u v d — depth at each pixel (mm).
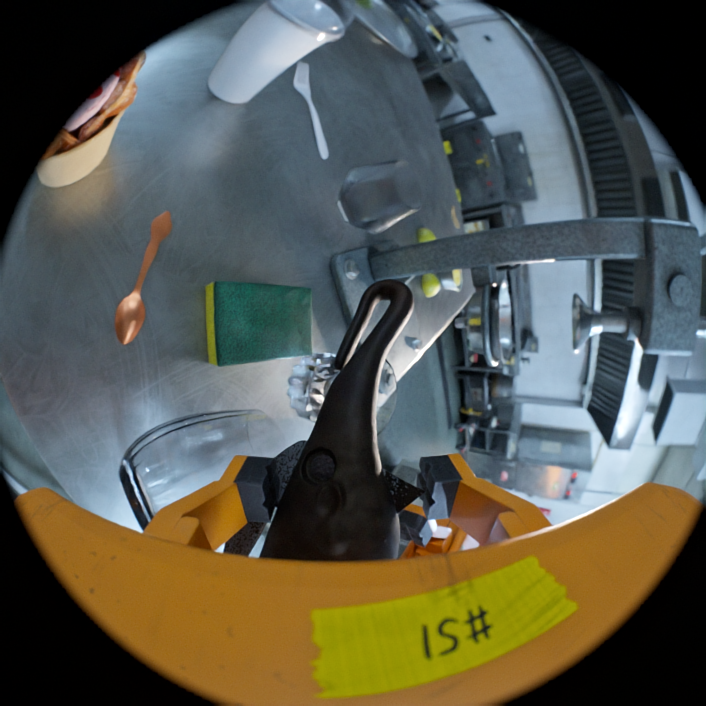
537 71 1301
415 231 490
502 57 1402
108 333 142
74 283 117
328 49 267
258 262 241
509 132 1887
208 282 204
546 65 1103
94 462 130
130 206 141
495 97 1792
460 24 1282
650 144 791
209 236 199
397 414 2184
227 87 158
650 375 1504
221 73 141
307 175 277
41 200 74
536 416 3257
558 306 2591
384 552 65
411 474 1953
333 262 311
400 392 2203
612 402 2220
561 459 2770
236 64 131
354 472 78
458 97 2009
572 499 2714
